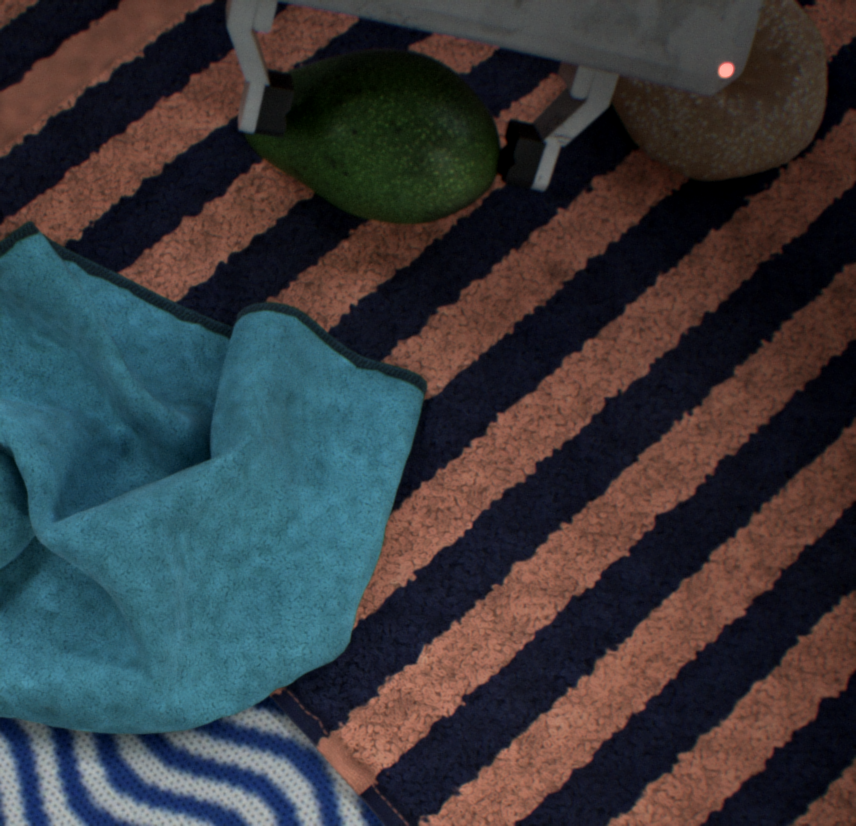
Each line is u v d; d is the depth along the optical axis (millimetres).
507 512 516
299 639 496
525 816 495
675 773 497
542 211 538
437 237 537
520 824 495
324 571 498
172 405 515
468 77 550
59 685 488
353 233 538
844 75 549
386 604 510
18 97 551
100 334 498
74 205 542
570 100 490
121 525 472
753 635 506
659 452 520
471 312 531
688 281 532
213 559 492
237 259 536
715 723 500
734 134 516
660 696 503
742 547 512
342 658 507
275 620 497
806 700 501
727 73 465
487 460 520
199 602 492
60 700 490
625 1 453
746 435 520
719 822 494
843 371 525
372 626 509
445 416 523
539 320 530
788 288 531
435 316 531
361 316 531
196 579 490
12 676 493
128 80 551
